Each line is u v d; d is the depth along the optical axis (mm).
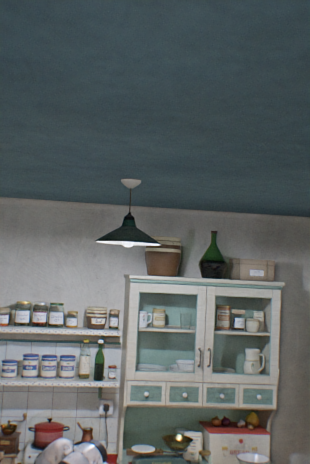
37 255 4004
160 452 3639
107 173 2781
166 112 1685
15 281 3976
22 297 3977
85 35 1169
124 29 1130
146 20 1086
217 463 3803
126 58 1280
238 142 2014
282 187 2945
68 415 3971
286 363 4198
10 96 1611
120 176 2848
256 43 1167
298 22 1068
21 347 3952
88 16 1083
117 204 4038
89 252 4052
